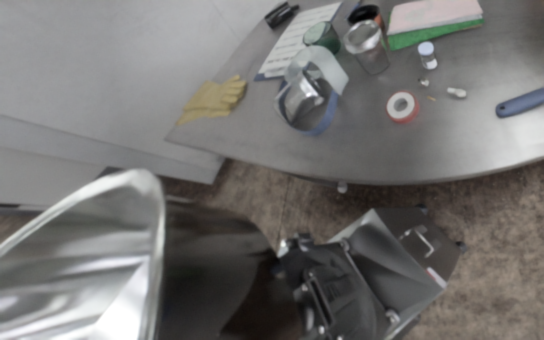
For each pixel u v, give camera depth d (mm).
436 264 268
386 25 433
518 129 256
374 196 644
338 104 251
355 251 201
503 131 253
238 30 733
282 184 463
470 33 426
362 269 167
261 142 140
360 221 280
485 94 304
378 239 254
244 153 108
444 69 340
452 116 268
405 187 729
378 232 271
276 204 354
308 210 430
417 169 197
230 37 639
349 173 169
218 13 520
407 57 356
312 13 455
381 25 382
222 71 198
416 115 262
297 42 347
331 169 164
